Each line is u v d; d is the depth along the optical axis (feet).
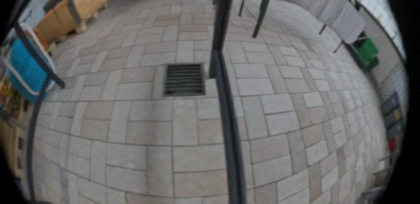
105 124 1.933
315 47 3.625
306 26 4.573
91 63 2.684
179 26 3.439
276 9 5.005
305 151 1.807
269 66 2.800
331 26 2.431
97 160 1.580
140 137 1.892
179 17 3.734
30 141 0.787
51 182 0.950
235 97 2.340
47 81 1.590
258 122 2.109
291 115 2.185
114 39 3.177
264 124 2.091
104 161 1.598
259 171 1.685
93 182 1.355
